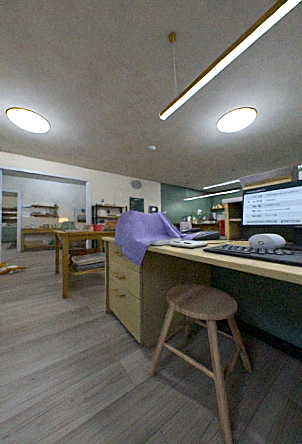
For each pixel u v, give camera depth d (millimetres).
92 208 3385
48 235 4273
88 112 1729
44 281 1805
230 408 545
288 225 574
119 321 1044
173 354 774
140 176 3992
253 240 520
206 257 423
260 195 663
